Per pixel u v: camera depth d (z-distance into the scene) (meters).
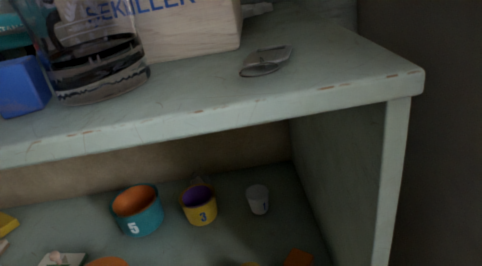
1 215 0.652
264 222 0.535
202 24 0.279
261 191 0.566
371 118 0.222
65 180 0.679
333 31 0.289
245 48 0.291
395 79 0.180
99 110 0.214
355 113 0.252
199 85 0.222
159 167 0.674
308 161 0.494
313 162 0.456
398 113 0.198
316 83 0.187
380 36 0.479
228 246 0.503
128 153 0.653
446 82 0.339
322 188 0.426
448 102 0.342
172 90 0.223
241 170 0.680
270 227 0.523
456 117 0.332
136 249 0.531
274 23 0.371
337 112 0.300
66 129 0.194
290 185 0.608
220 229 0.539
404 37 0.409
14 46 0.407
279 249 0.480
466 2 0.297
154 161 0.666
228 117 0.186
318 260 0.450
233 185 0.639
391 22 0.436
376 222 0.247
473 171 0.322
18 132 0.206
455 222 0.365
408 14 0.389
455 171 0.349
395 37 0.433
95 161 0.658
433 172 0.395
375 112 0.213
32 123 0.217
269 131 0.645
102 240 0.564
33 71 0.237
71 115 0.216
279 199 0.579
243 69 0.220
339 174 0.330
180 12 0.275
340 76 0.190
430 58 0.360
